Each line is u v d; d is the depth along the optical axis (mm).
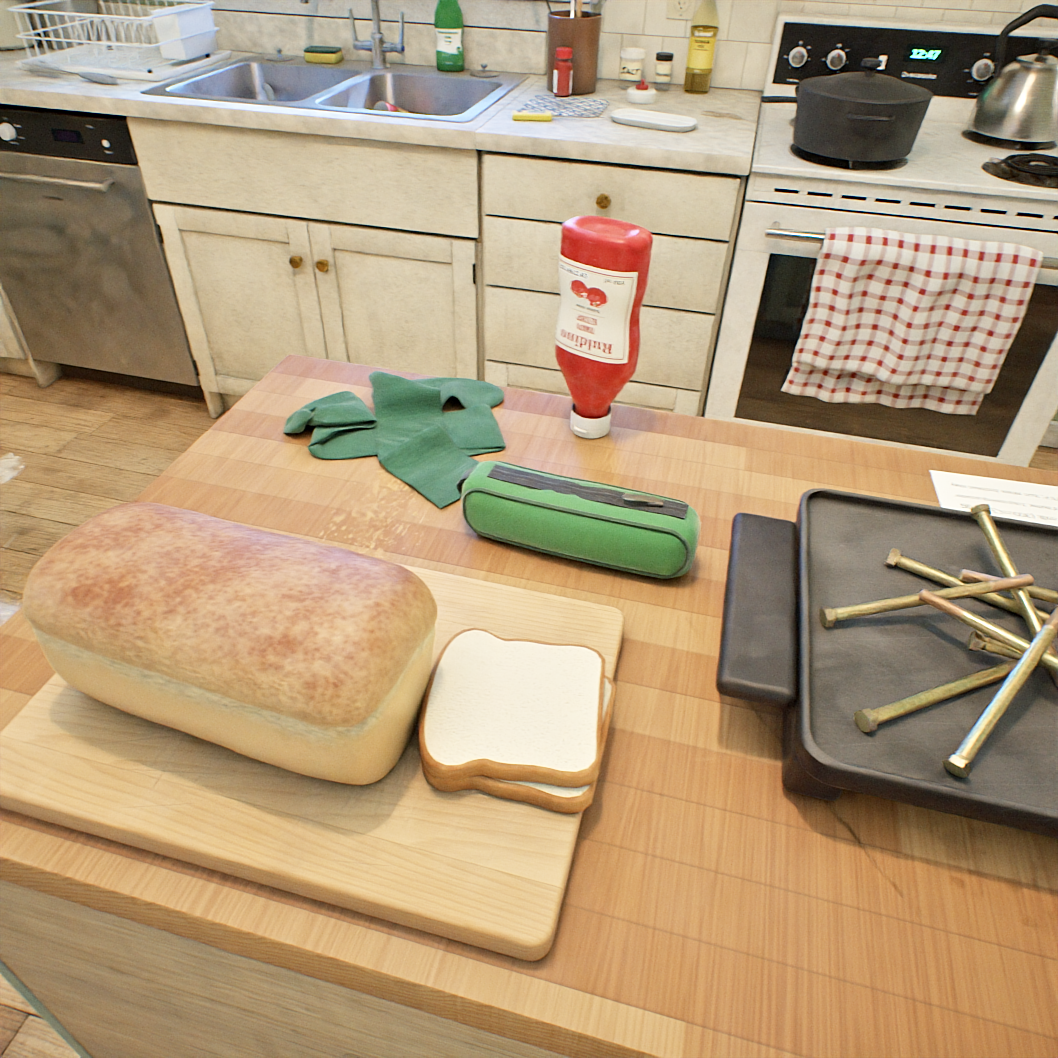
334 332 2162
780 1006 404
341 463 761
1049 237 1575
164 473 742
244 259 2104
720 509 718
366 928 430
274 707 410
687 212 1722
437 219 1890
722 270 1779
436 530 687
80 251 2228
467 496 655
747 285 1786
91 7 2300
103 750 486
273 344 2249
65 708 509
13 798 463
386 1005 444
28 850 459
